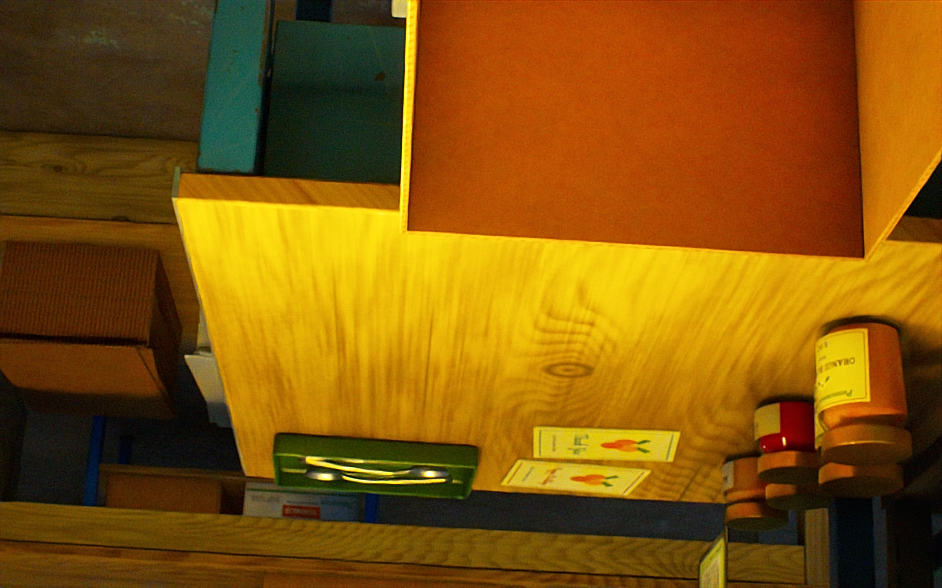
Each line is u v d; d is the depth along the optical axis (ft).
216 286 4.155
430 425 5.146
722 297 4.072
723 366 4.532
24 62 9.122
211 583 9.519
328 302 4.222
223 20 3.851
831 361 4.126
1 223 9.677
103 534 9.101
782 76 3.588
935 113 3.023
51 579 9.651
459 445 5.313
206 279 4.115
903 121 3.225
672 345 4.398
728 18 3.631
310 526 9.170
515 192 3.467
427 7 3.606
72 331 9.714
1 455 11.356
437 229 3.431
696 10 3.634
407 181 3.205
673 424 5.029
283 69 3.955
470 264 3.952
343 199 3.709
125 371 9.996
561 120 3.528
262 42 3.837
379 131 3.911
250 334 4.465
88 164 9.842
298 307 4.264
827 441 4.089
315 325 4.379
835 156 3.529
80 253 9.881
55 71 9.204
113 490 14.140
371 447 5.284
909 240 3.737
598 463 5.450
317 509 14.160
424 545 9.163
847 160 3.527
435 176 3.471
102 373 10.052
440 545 9.167
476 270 3.984
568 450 5.304
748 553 9.228
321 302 4.224
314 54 3.972
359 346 4.514
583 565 9.165
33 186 9.779
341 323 4.357
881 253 3.783
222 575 9.300
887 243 3.736
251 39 3.837
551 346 4.446
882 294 4.008
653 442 5.185
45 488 17.695
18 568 9.412
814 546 9.244
